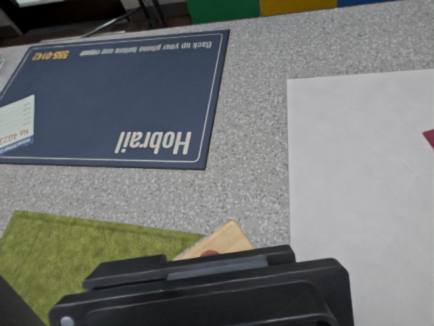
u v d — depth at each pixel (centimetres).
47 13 222.6
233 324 8.3
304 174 32.8
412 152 31.6
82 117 43.8
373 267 27.0
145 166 37.3
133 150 38.9
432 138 31.8
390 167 31.3
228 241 20.2
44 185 39.3
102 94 45.5
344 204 30.3
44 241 34.7
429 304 24.8
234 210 32.4
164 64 46.1
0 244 35.7
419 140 32.1
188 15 207.3
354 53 40.1
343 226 29.3
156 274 11.7
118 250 32.4
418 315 24.6
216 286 10.0
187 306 9.5
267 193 32.6
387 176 30.9
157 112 41.4
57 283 31.9
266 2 161.6
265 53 43.4
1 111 48.1
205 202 33.6
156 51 48.1
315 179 32.3
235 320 8.4
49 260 33.4
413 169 30.7
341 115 35.6
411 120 33.5
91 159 39.5
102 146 40.3
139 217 34.3
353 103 36.1
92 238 33.7
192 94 41.8
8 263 34.2
